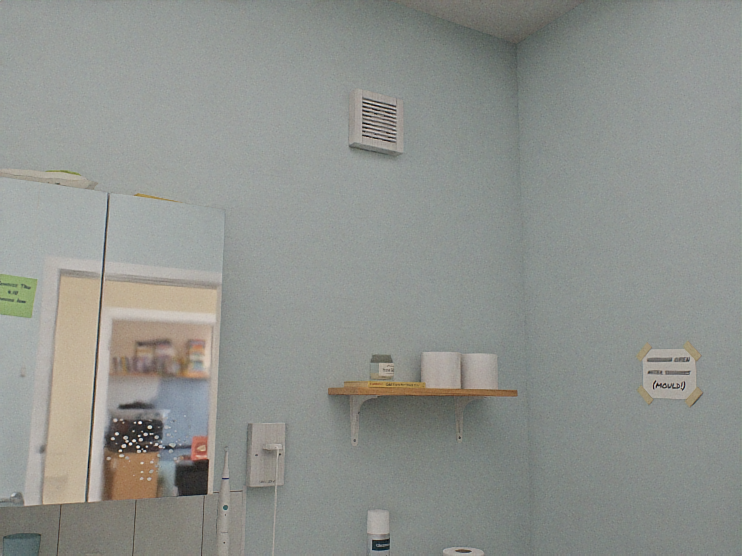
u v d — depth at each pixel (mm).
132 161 1622
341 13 1978
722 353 1588
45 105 1542
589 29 2036
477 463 1994
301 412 1745
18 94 1518
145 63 1670
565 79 2103
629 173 1863
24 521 1409
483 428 2022
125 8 1665
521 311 2160
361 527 1783
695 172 1691
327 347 1807
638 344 1788
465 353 2028
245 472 1652
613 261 1882
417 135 2053
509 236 2179
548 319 2073
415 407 1916
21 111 1516
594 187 1965
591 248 1954
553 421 2018
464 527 1941
